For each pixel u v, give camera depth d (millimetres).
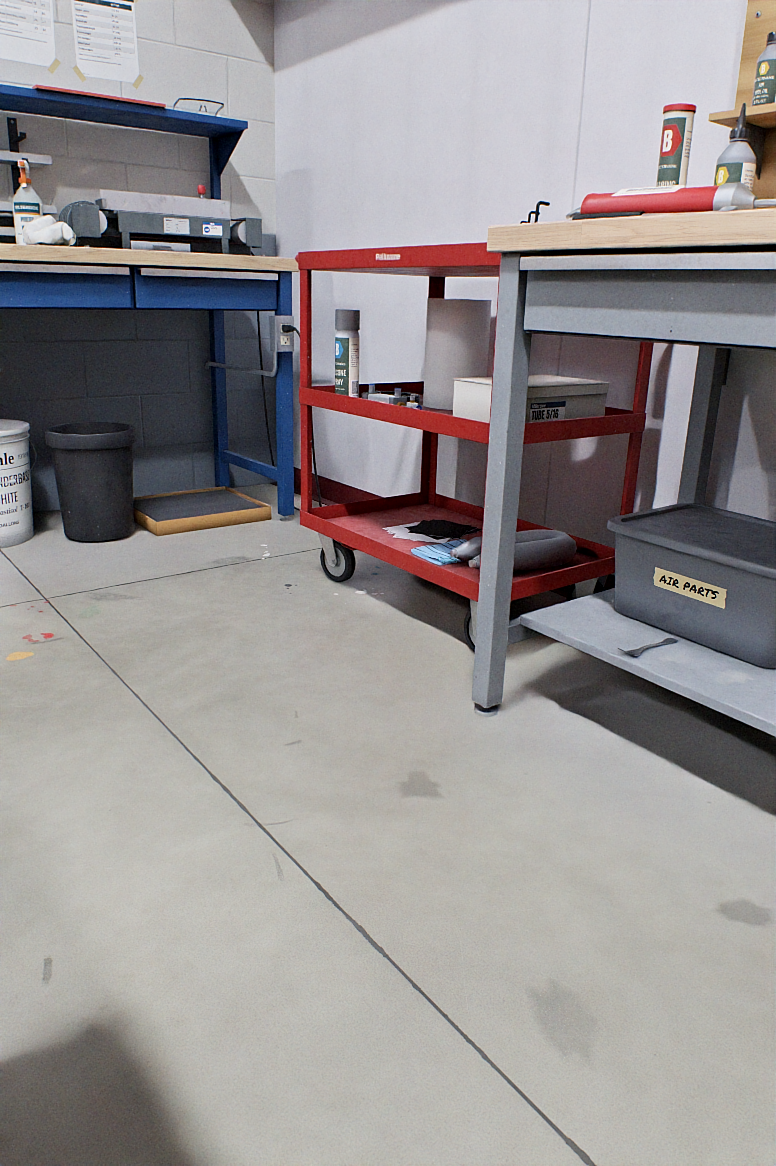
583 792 1362
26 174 2460
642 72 1847
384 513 2464
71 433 2686
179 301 2492
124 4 2666
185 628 1981
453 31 2286
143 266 2478
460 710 1625
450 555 1975
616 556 1571
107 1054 858
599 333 1233
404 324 2697
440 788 1362
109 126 2751
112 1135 772
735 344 1064
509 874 1160
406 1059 866
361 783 1369
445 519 2417
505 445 1419
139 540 2671
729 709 1247
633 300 1174
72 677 1710
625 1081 846
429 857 1191
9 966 967
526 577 1928
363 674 1768
